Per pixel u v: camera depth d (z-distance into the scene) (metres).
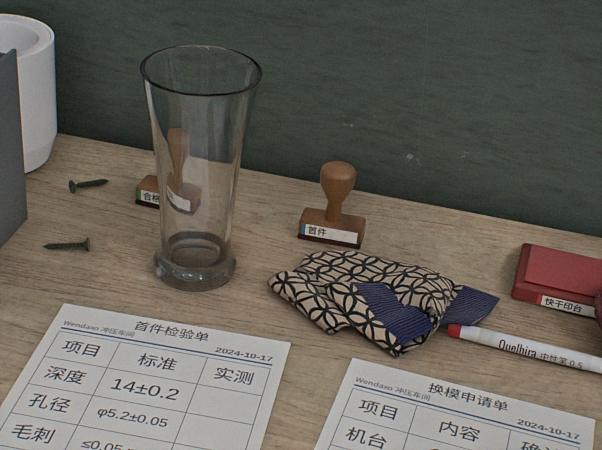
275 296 0.706
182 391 0.618
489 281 0.739
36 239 0.741
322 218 0.762
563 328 0.700
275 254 0.748
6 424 0.585
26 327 0.659
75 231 0.753
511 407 0.628
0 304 0.676
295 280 0.698
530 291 0.715
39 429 0.583
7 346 0.642
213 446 0.582
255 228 0.774
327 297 0.693
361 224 0.759
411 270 0.717
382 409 0.618
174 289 0.704
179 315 0.681
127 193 0.802
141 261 0.728
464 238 0.784
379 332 0.661
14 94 0.702
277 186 0.827
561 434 0.611
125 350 0.645
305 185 0.832
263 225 0.778
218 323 0.677
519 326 0.698
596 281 0.724
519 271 0.731
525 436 0.608
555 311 0.715
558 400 0.639
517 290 0.717
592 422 0.622
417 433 0.603
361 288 0.689
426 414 0.617
